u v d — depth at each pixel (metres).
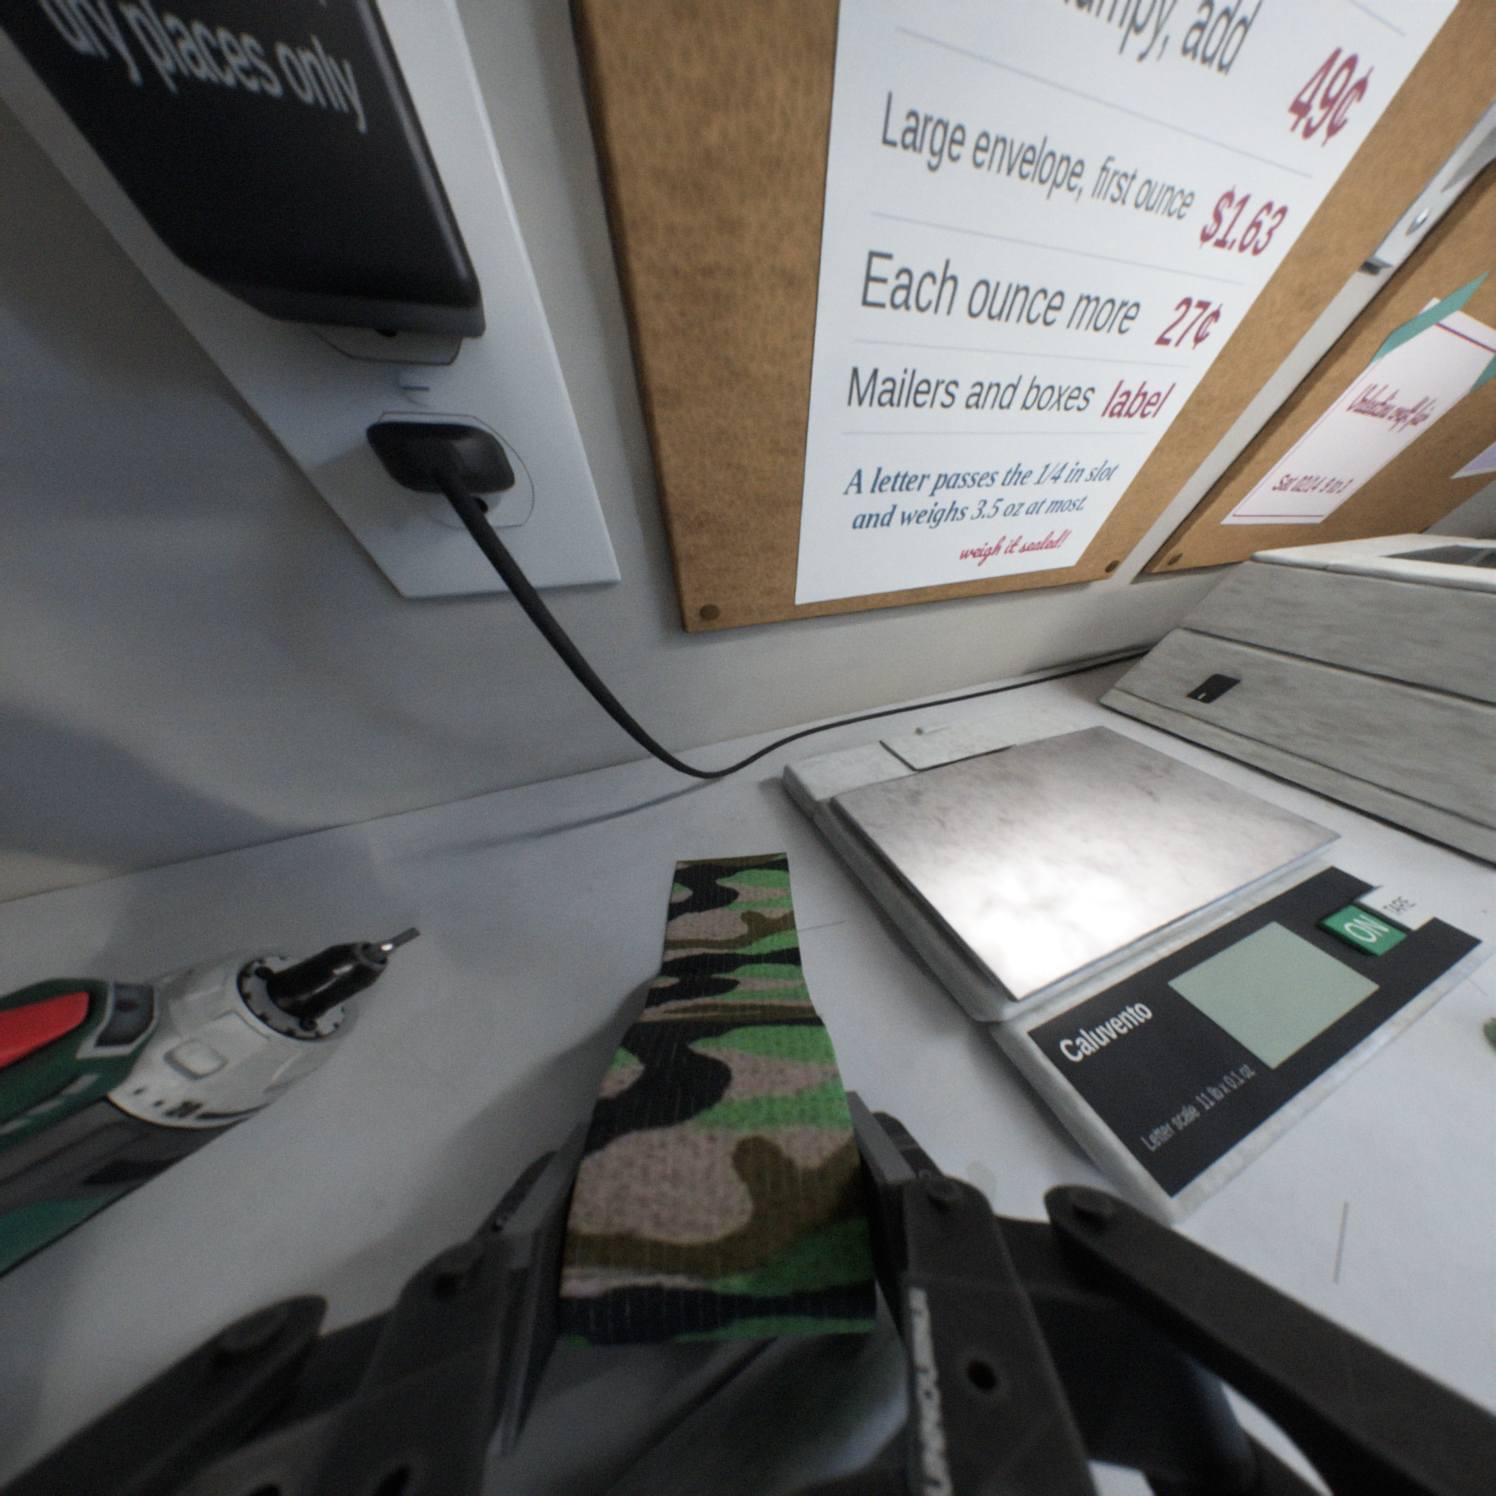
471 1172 0.095
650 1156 0.066
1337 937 0.128
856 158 0.085
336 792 0.171
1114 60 0.087
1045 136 0.093
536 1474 0.067
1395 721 0.174
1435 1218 0.090
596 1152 0.067
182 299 0.072
